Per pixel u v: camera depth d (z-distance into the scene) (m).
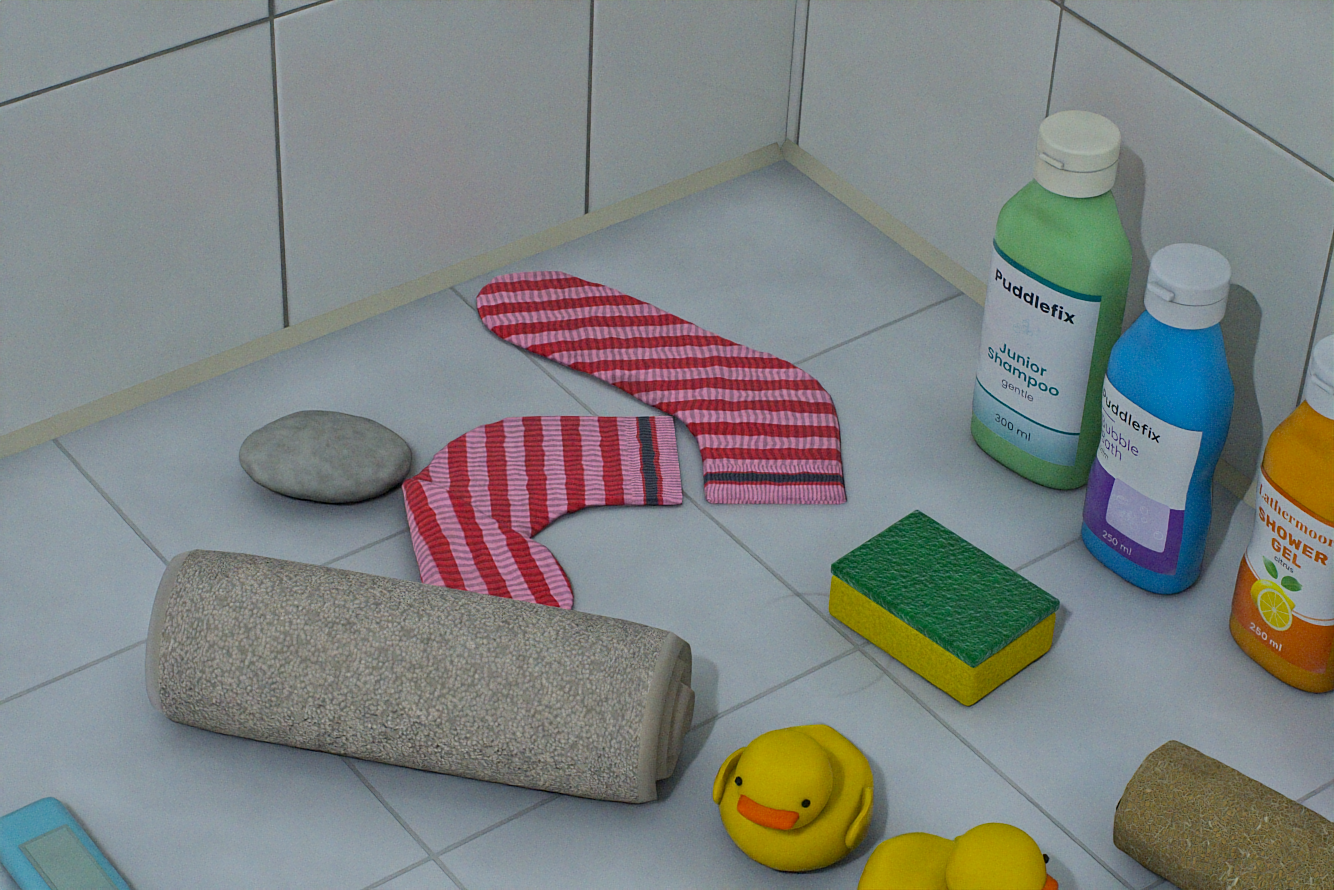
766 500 1.575
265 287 1.640
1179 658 1.496
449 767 1.392
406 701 1.372
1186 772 1.349
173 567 1.407
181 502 1.557
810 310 1.712
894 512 1.575
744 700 1.459
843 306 1.716
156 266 1.584
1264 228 1.519
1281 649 1.472
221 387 1.634
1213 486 1.603
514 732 1.367
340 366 1.653
